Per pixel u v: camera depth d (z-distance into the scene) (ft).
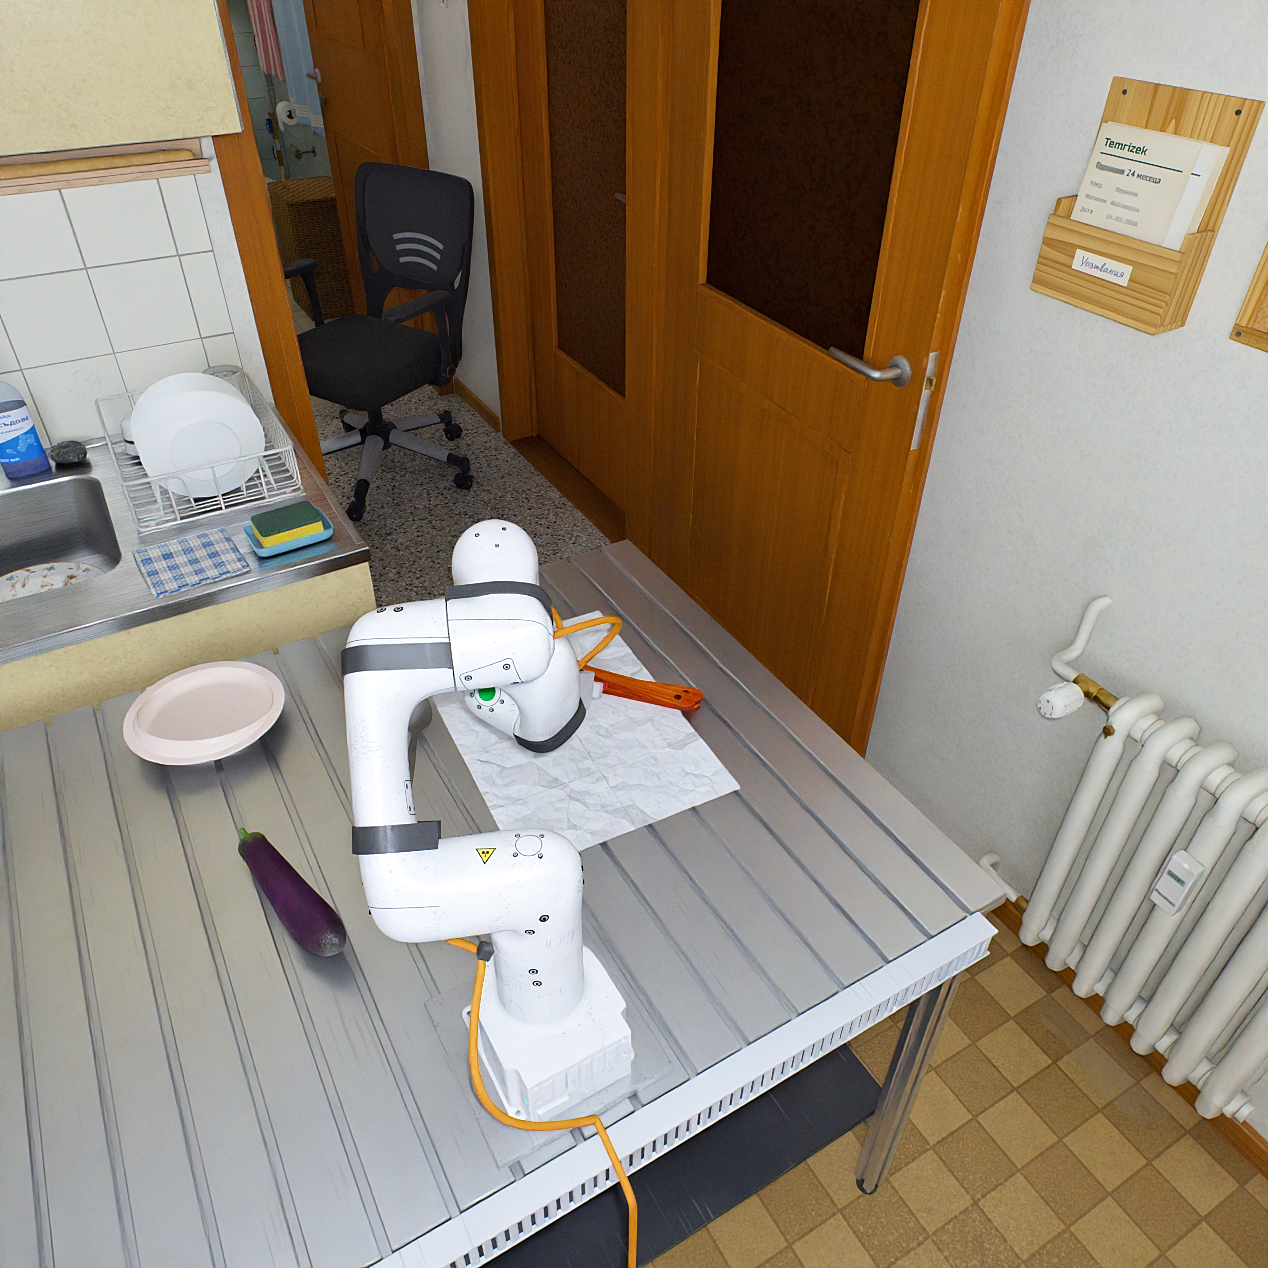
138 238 5.463
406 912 2.460
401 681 2.569
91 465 5.677
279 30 14.570
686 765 4.116
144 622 4.586
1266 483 4.172
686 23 6.082
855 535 6.044
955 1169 5.285
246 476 5.315
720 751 4.184
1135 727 4.710
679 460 7.831
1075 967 5.583
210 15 4.250
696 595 8.239
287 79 14.981
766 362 6.362
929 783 6.844
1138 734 4.701
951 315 4.946
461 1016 3.166
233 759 4.131
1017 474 5.330
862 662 6.368
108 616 4.502
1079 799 5.031
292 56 14.263
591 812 3.906
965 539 5.820
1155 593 4.807
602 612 4.971
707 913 3.529
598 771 4.085
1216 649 4.612
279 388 6.296
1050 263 4.520
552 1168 2.839
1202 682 4.730
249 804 3.931
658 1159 4.597
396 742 2.563
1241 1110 4.903
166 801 3.942
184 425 4.932
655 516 8.644
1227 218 3.983
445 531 10.405
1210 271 4.106
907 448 5.395
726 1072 3.070
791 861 3.718
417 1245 2.677
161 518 5.214
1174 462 4.509
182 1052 3.102
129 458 5.733
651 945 3.422
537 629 2.629
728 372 6.789
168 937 3.437
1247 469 4.225
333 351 10.211
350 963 3.403
